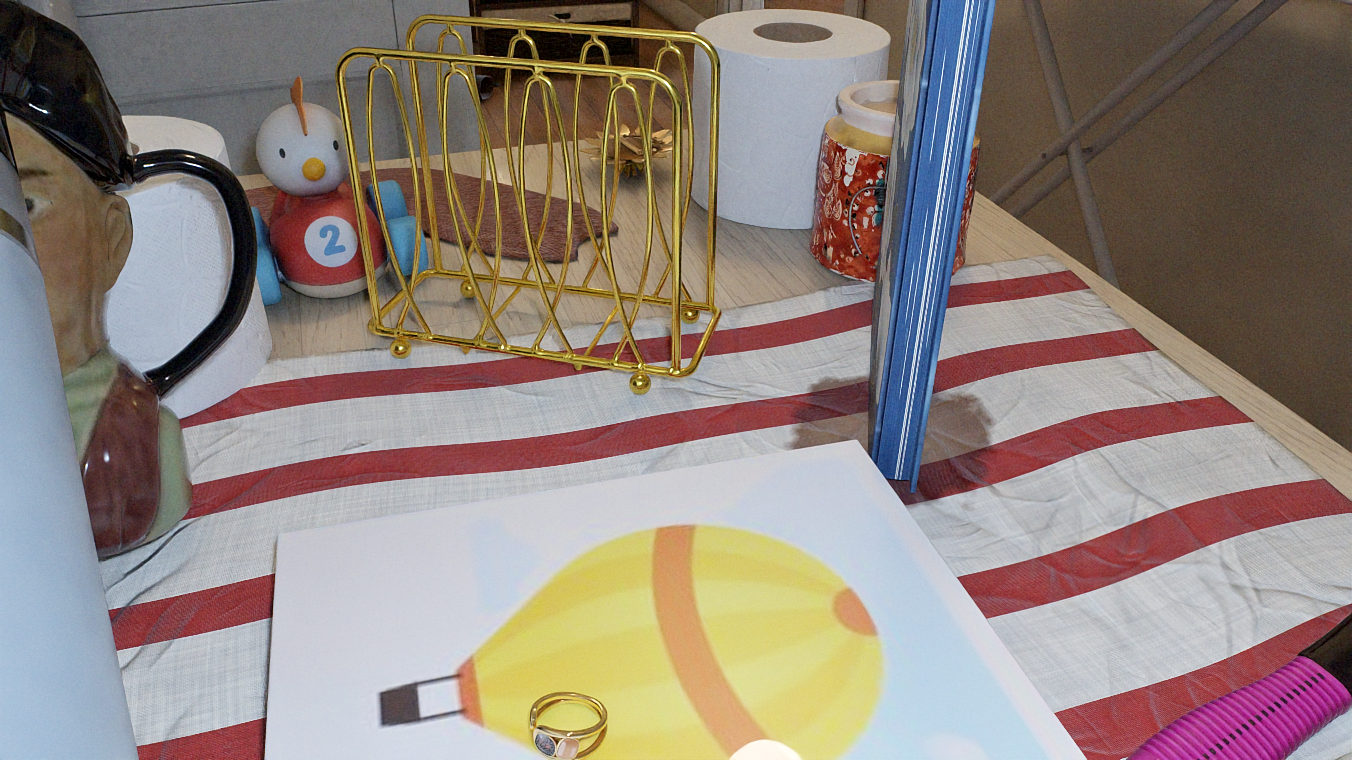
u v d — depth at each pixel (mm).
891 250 385
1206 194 1794
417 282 510
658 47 4029
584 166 679
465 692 288
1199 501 395
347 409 440
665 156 644
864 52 562
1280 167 1639
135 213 386
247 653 325
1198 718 294
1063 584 357
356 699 286
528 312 514
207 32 759
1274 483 404
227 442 419
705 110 594
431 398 448
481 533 345
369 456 412
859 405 448
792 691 290
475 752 272
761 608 317
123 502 330
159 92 767
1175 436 431
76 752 185
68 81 305
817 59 549
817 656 301
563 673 295
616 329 498
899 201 366
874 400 405
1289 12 1574
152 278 400
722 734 277
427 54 395
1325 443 430
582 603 318
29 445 208
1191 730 290
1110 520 385
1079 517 387
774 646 304
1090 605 348
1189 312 1878
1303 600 351
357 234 508
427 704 285
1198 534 379
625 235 591
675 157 390
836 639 307
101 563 358
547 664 297
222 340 367
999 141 2342
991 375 469
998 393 457
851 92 538
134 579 352
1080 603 349
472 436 425
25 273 232
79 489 223
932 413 443
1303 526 383
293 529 375
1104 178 2034
